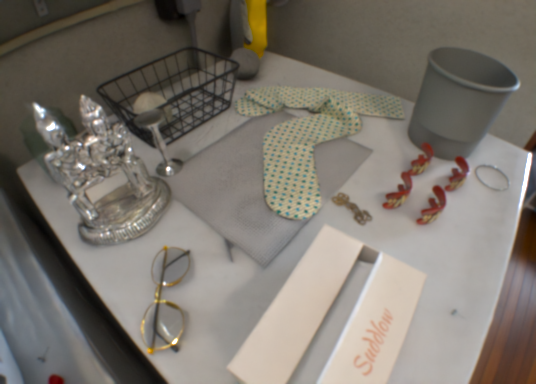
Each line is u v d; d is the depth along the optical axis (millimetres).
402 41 732
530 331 1143
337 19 815
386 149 509
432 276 346
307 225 402
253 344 237
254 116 582
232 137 537
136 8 692
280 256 370
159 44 795
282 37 982
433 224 398
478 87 373
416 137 504
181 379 277
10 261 366
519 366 1047
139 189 392
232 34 873
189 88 660
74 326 313
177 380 276
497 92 370
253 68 648
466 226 394
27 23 522
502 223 395
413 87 787
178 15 732
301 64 744
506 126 672
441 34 657
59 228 405
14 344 291
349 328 244
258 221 395
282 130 541
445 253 366
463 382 263
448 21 629
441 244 376
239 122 572
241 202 423
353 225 401
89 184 344
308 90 641
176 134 550
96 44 663
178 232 398
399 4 680
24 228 444
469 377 267
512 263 1389
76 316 347
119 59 729
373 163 485
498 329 1172
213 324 315
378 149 509
